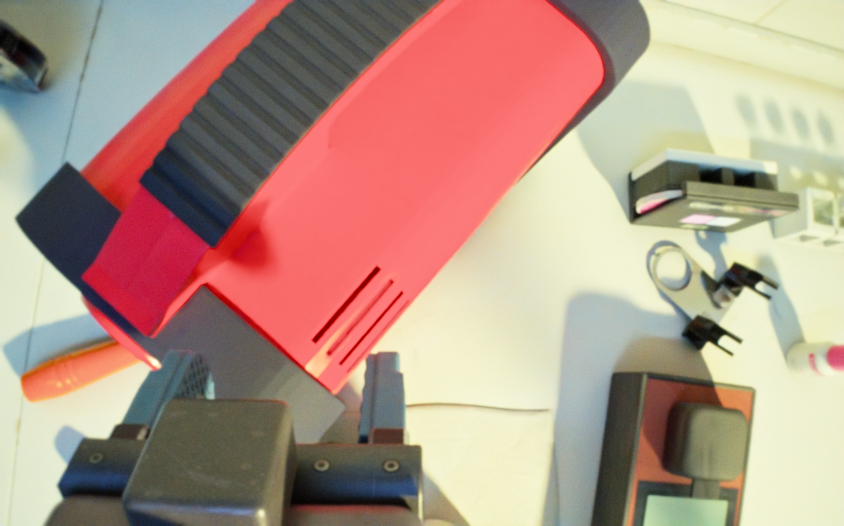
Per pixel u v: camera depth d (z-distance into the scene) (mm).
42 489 465
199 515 131
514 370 540
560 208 566
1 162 493
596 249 566
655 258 567
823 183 619
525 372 541
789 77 631
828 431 582
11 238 487
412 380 525
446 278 541
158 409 197
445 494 515
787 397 579
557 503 528
